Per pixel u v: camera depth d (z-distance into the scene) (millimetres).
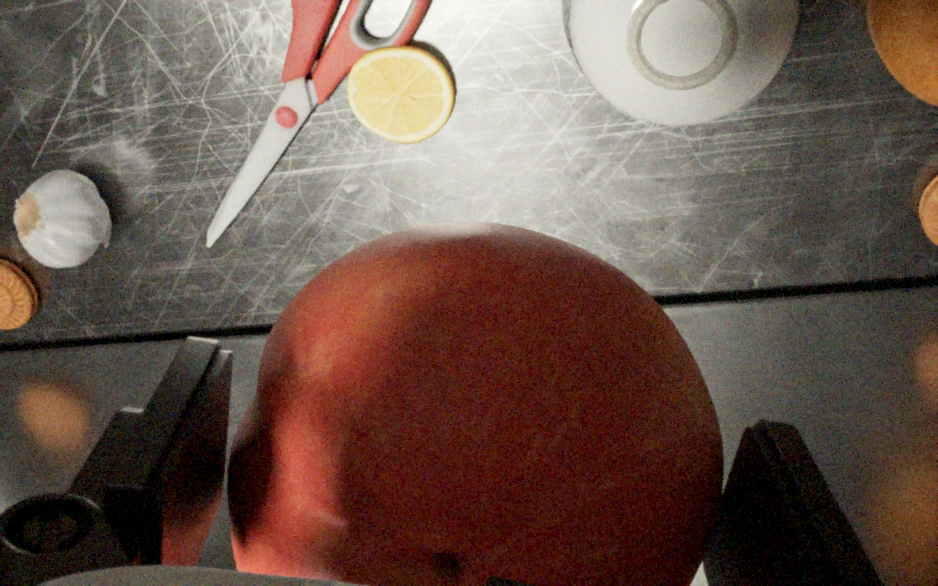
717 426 154
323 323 143
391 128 475
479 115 467
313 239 520
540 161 474
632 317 149
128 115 502
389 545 139
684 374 150
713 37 378
